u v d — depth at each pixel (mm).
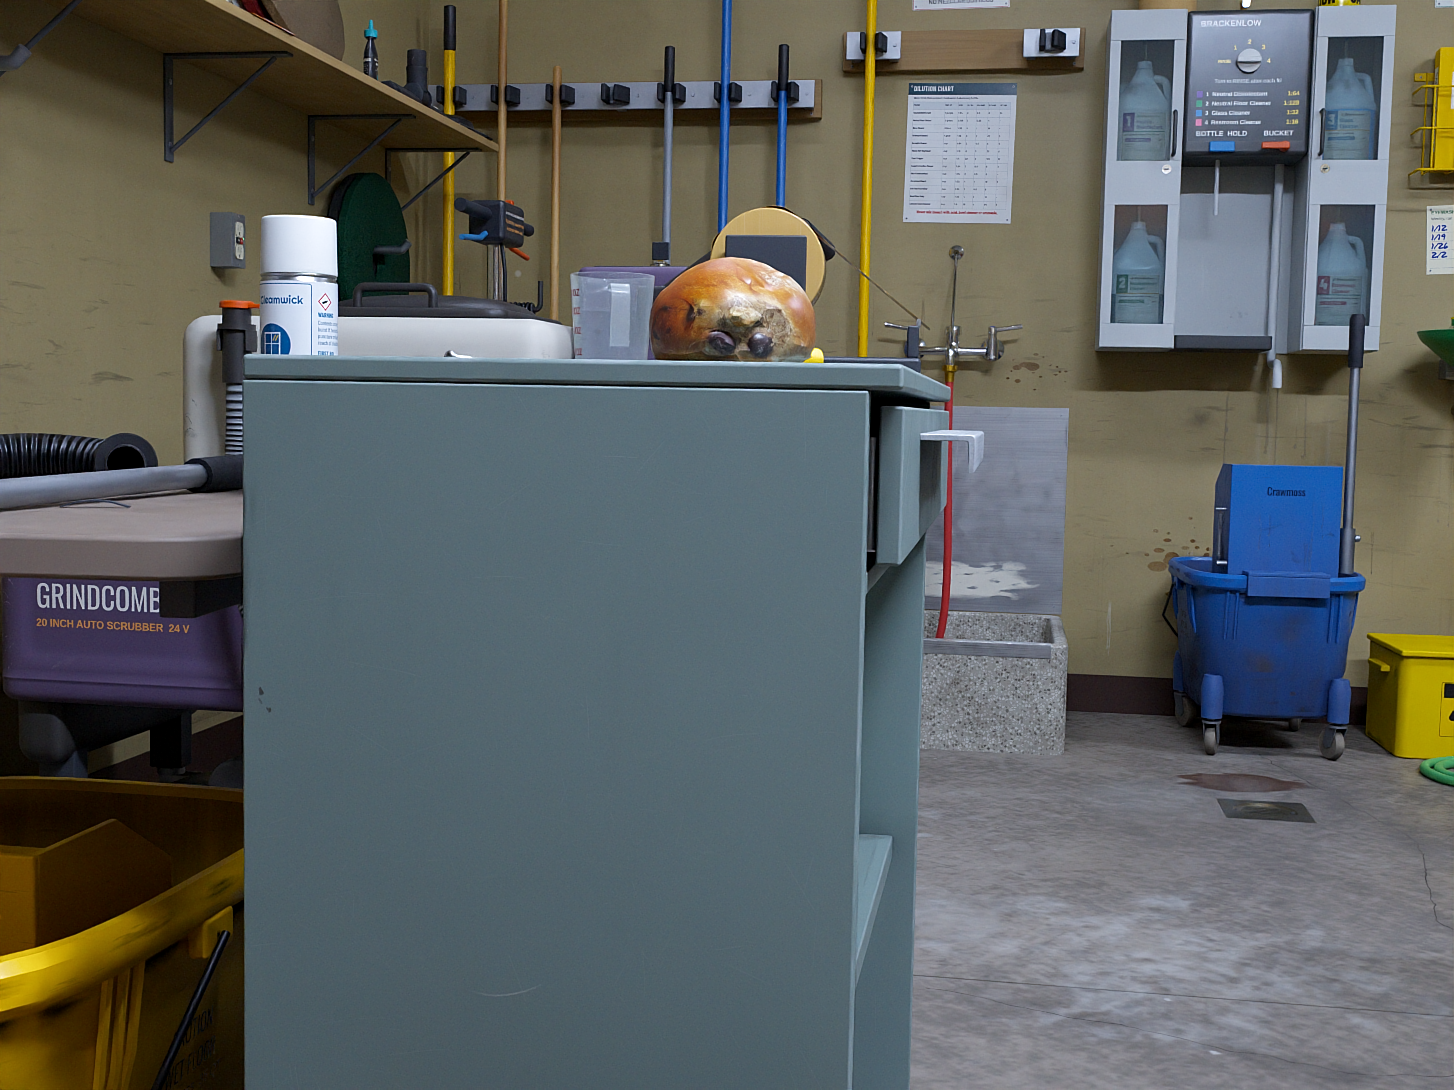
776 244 1427
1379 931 2551
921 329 4413
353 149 4085
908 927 1549
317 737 941
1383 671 4008
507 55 4546
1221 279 4269
